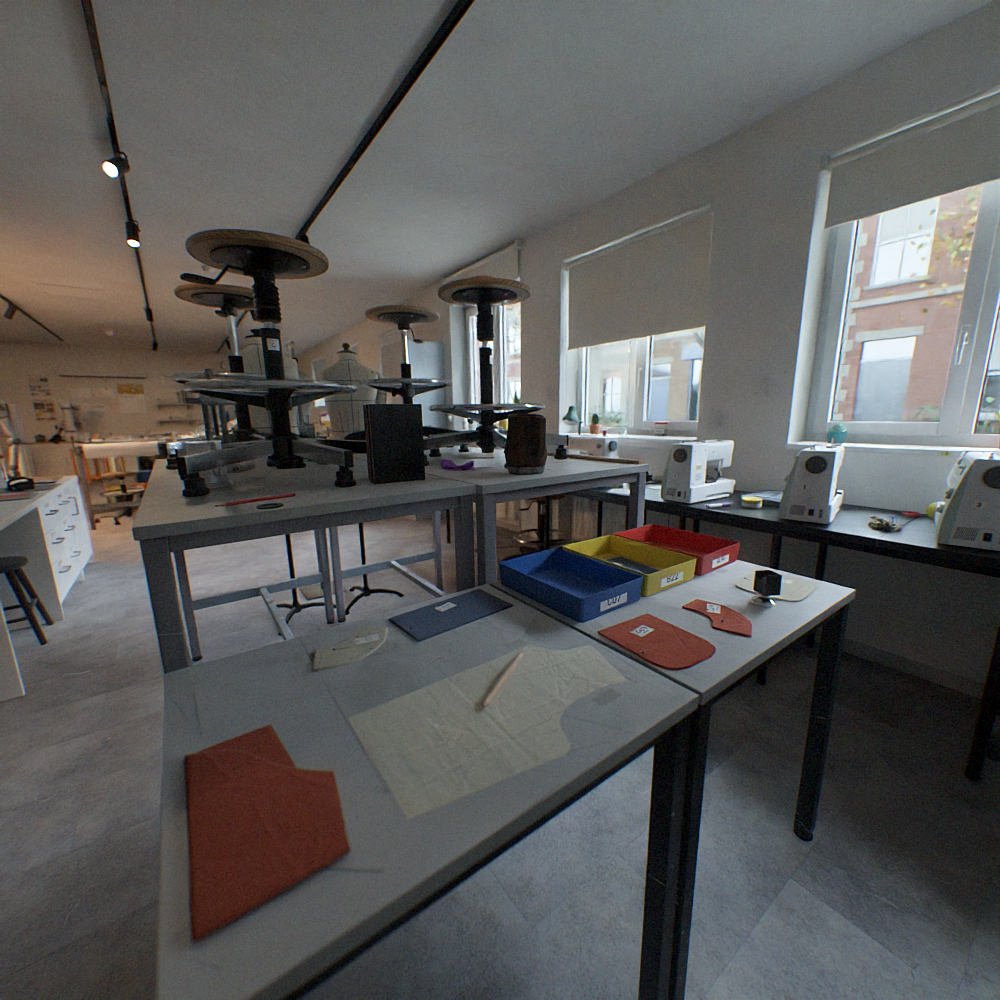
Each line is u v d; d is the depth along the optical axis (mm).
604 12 1600
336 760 586
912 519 1787
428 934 1038
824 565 2162
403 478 1239
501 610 1021
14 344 8231
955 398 1909
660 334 2854
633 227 2847
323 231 3461
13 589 2341
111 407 9148
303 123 2180
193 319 6478
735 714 1769
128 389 9258
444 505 1140
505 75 1891
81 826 1328
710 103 2085
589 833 1280
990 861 1183
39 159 2445
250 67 1825
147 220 3219
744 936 1024
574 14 1606
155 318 6374
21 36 1661
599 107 2100
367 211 3133
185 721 666
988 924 1040
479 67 1845
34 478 3396
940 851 1212
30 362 8385
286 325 7013
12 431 4779
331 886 429
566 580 1191
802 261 2139
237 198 2917
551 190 2879
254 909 410
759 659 827
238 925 398
